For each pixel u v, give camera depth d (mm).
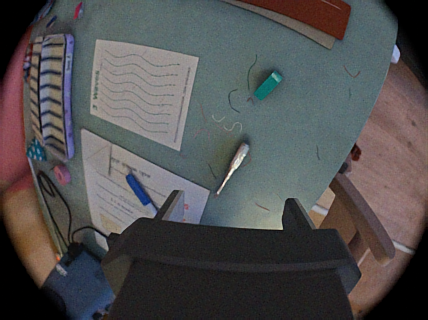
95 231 422
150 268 70
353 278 73
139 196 293
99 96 268
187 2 187
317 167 212
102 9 216
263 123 214
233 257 76
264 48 185
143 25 211
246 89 207
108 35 229
